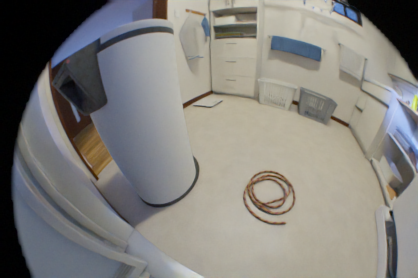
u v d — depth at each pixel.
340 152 0.882
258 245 0.484
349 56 0.554
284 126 1.060
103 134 0.270
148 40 0.150
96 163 0.810
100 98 0.171
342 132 1.152
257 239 0.499
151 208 0.577
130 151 0.334
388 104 0.373
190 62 1.038
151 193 0.503
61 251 0.095
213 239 0.501
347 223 0.506
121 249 0.407
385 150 0.642
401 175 0.507
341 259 0.401
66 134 0.339
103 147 0.959
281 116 1.198
